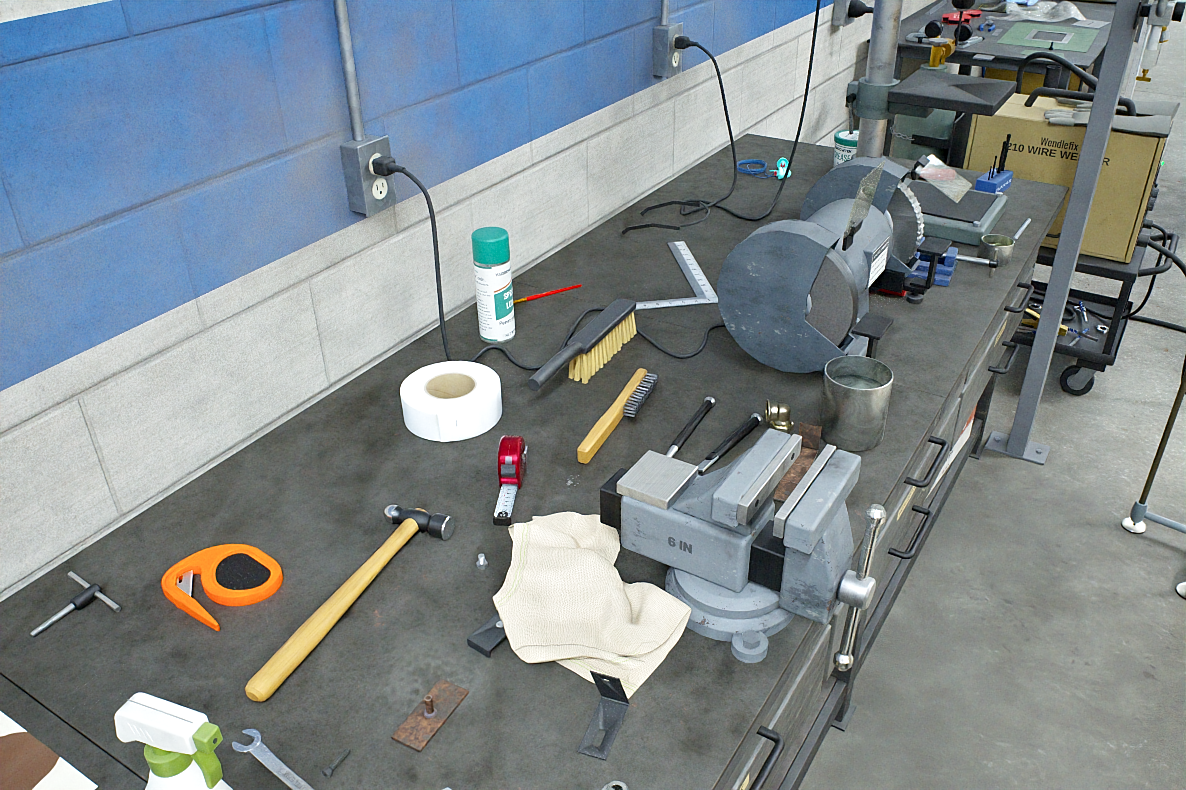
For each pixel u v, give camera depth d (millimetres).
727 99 2661
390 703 1057
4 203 1090
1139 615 2264
